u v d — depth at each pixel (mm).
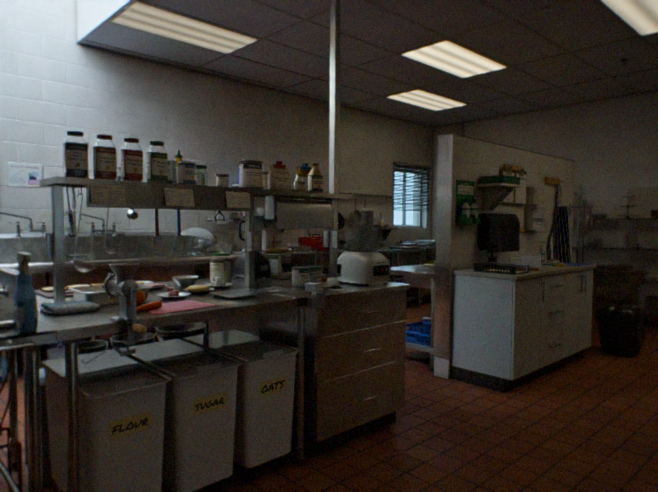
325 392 2692
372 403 2961
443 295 4133
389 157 8108
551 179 5290
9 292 2047
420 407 3487
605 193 6884
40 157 4677
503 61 5324
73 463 1855
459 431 3090
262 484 2450
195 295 2595
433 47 4888
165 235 5409
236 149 6127
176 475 2164
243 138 6189
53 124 4740
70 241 4762
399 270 4495
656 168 6442
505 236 4469
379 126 7911
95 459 1902
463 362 4051
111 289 1957
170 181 2570
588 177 7036
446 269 4105
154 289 2808
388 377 3053
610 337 4905
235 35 4608
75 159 2194
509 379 3768
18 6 4512
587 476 2555
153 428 2047
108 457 1930
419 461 2697
